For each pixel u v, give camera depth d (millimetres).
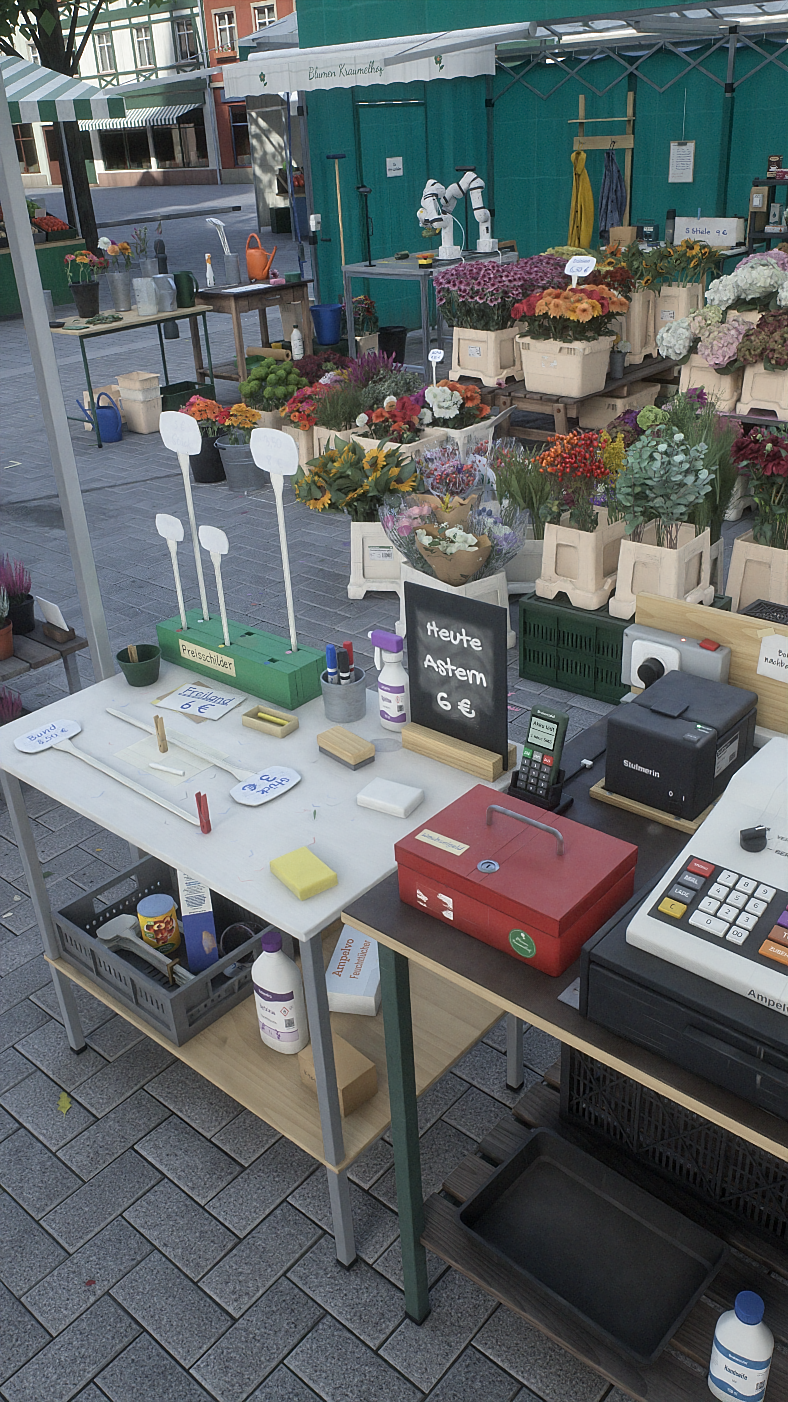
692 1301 1563
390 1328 1828
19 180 1838
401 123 9441
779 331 5074
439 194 7570
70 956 2251
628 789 1595
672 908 1179
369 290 9693
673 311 6958
